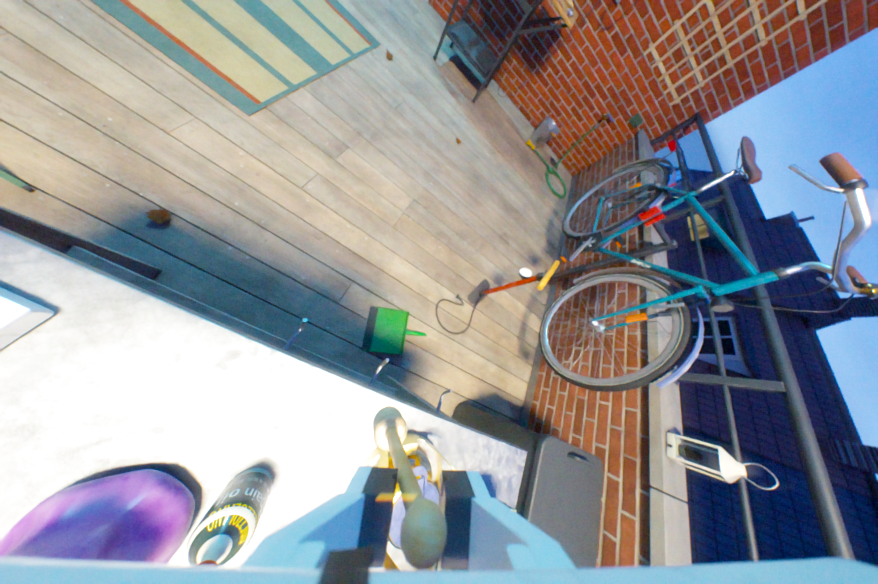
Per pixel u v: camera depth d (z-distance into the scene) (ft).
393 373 3.611
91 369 0.507
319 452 0.708
